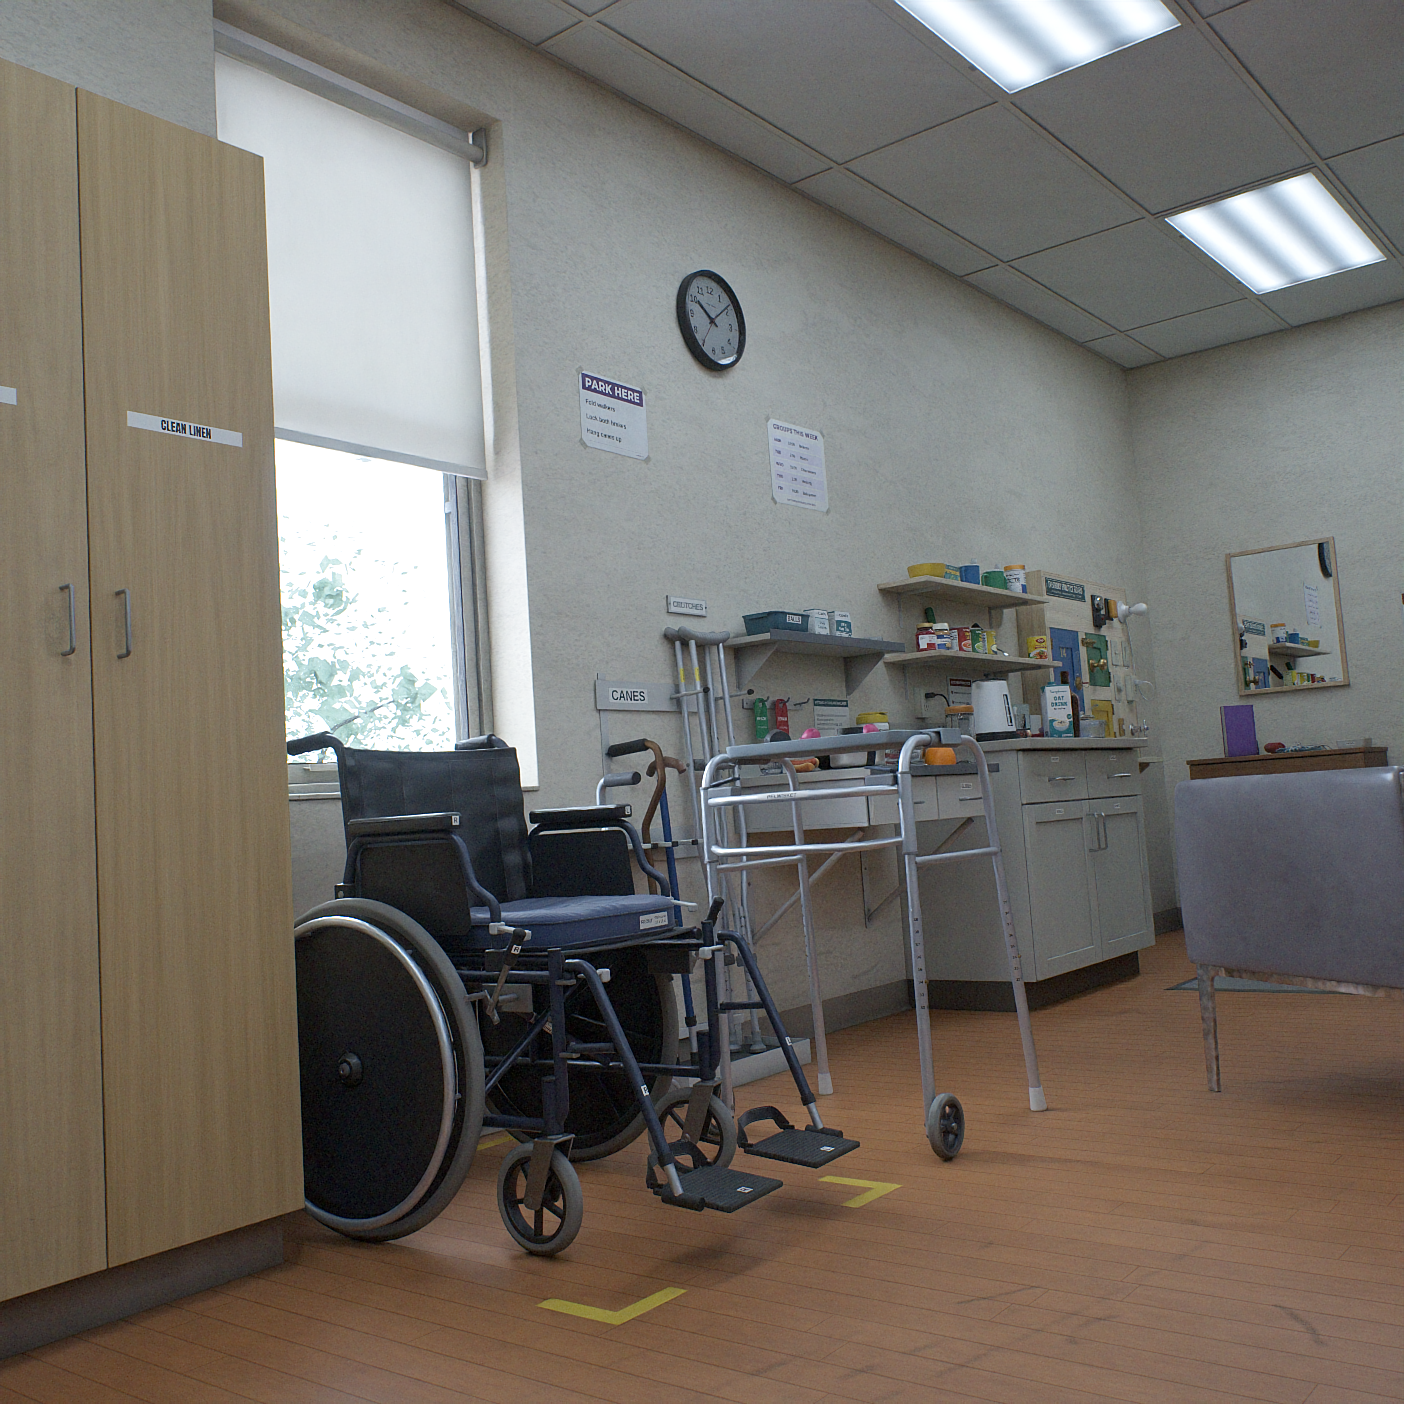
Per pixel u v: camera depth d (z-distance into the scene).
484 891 2.420
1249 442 6.810
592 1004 2.986
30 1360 2.014
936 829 4.817
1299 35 4.054
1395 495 6.397
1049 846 4.735
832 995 4.508
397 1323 2.065
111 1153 2.112
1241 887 3.097
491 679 3.690
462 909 2.463
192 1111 2.222
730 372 4.434
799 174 4.731
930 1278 2.106
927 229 5.258
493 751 3.024
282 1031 2.365
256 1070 2.319
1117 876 5.161
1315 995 4.546
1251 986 4.808
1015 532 5.959
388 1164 2.459
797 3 3.724
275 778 2.408
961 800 4.298
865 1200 2.541
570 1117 3.004
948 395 5.606
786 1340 1.899
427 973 2.426
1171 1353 1.770
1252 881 3.063
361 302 3.429
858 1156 2.863
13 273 2.139
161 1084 2.186
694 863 4.030
